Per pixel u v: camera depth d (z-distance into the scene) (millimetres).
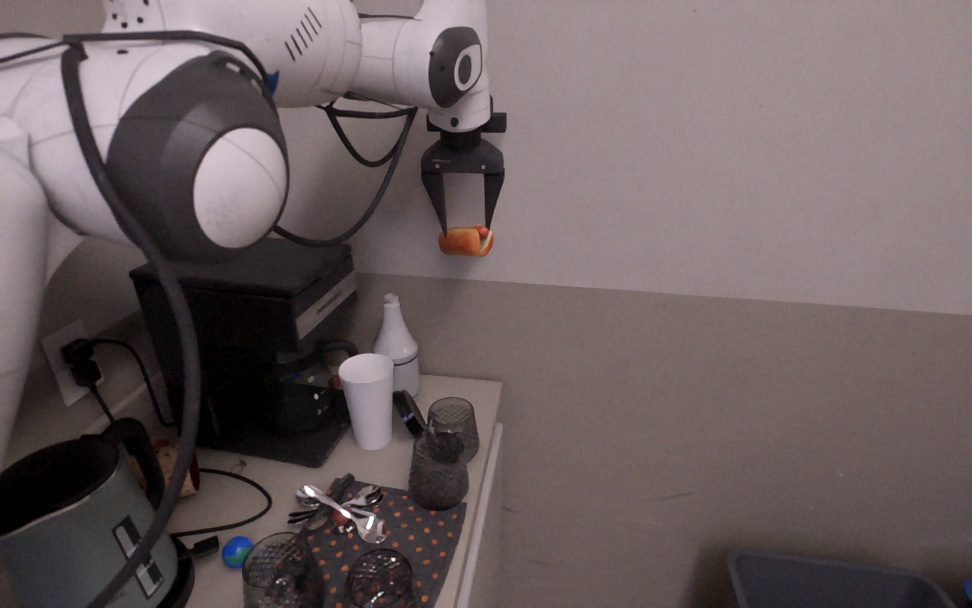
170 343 820
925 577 1027
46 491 539
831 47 768
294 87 384
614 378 1066
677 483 1155
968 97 768
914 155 811
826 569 1057
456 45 588
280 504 807
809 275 915
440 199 835
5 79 273
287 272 773
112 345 871
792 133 824
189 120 259
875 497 1089
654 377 1050
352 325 1113
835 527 1138
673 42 797
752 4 761
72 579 552
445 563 710
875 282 902
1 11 669
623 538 1251
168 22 301
